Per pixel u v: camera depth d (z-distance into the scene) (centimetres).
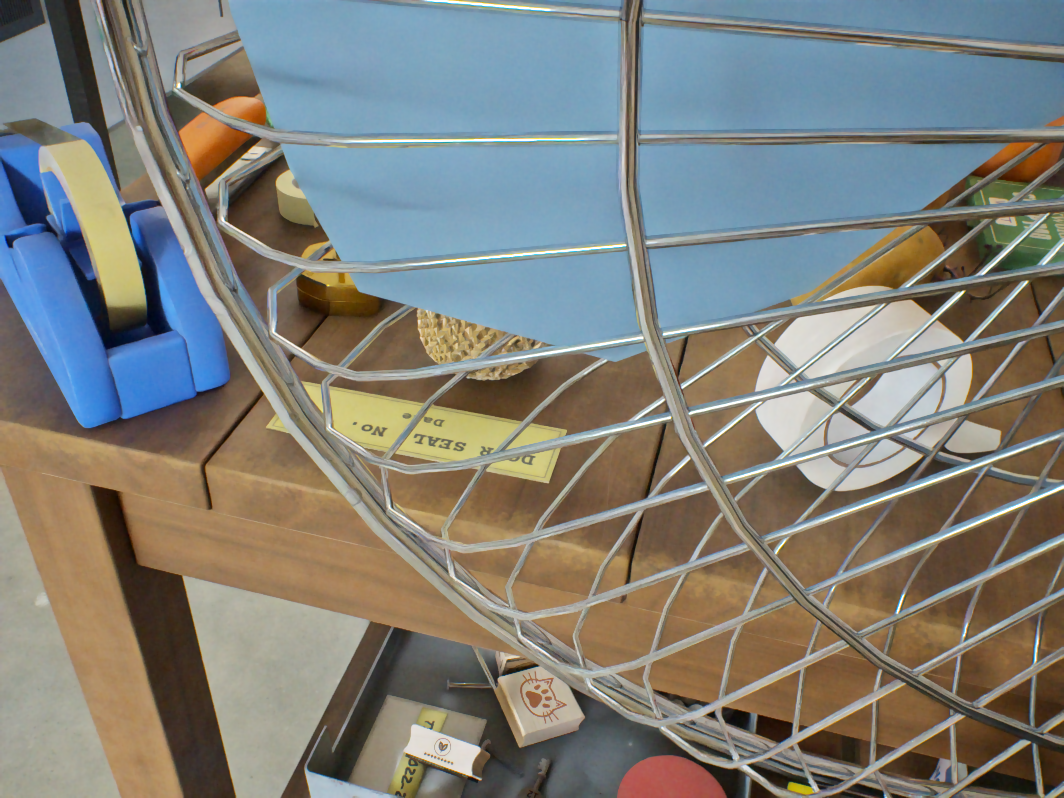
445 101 17.4
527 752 94.9
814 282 20.1
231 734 120.8
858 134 11.9
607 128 17.5
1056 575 26.9
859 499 45.2
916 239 57.0
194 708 72.6
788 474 46.5
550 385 51.5
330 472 21.9
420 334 51.1
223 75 307.3
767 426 45.1
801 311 13.5
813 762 27.0
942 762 84.4
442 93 17.3
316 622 135.3
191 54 17.0
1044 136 11.5
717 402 14.7
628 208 12.8
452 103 17.4
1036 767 27.1
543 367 52.8
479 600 20.0
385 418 48.6
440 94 17.3
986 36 15.8
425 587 55.2
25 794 113.6
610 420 49.3
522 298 20.7
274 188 69.2
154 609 64.4
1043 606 16.2
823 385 14.1
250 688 126.3
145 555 60.3
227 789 81.0
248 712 123.4
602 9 11.6
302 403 21.1
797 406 41.9
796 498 45.1
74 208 45.4
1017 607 40.3
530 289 20.4
